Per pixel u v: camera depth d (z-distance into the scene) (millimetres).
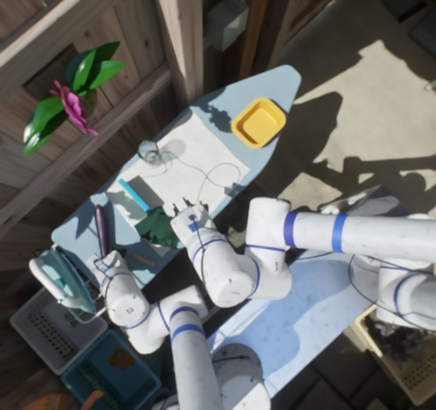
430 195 2194
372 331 1982
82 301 1192
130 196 1289
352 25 2350
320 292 1344
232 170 1306
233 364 1143
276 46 1690
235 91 1349
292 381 2037
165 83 1304
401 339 1941
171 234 1244
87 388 1811
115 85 1135
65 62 856
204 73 1617
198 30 1000
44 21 711
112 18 891
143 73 1209
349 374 2045
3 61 698
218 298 740
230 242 2144
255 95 1348
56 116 858
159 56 1204
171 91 1494
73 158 1210
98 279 1106
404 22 2356
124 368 2019
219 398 690
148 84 1242
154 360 1945
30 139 895
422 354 2015
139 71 1180
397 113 2267
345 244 741
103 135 1247
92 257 1047
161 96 1457
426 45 2294
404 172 2213
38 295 1781
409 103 2277
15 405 1414
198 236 773
